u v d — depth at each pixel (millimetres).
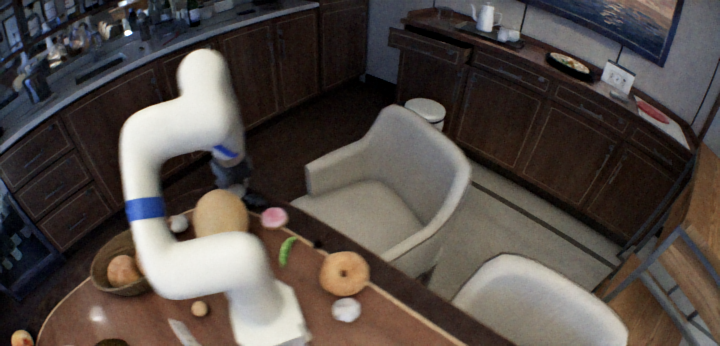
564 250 1553
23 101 1042
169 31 1522
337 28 2298
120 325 495
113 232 1530
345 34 2406
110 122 1269
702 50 819
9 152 790
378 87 2892
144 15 1402
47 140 978
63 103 978
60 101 966
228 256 352
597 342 488
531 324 631
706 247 396
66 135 1069
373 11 2433
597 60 1445
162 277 324
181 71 378
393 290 621
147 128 332
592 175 1474
